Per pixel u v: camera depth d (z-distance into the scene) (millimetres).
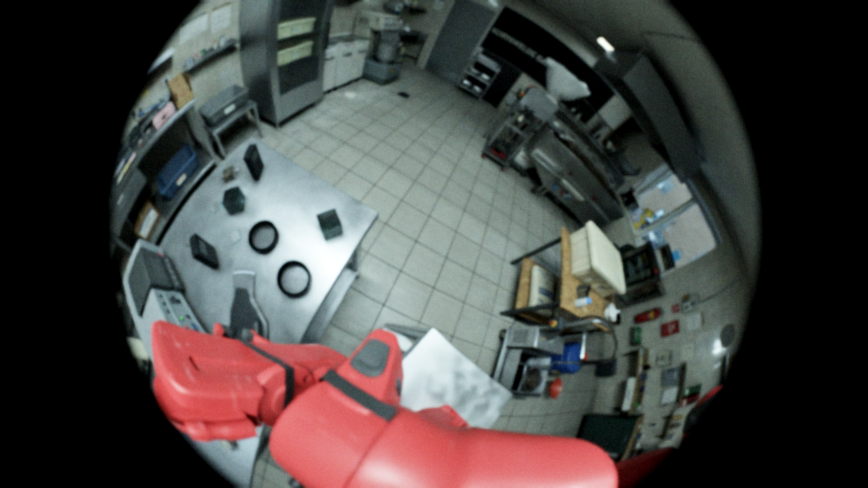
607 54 1205
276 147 1453
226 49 490
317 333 852
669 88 695
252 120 1437
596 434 875
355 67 2122
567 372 1164
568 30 1803
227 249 350
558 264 2245
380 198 1672
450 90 3480
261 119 1496
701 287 759
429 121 2541
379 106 2309
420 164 2053
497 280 1757
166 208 505
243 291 329
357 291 1264
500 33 2474
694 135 720
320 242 489
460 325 1429
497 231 2043
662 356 925
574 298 1055
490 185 2362
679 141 885
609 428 797
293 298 396
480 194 2204
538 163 2292
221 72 644
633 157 2831
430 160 2145
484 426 378
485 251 1856
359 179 1675
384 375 90
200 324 217
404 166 1952
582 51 2029
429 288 1479
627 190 2823
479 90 3485
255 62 800
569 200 2493
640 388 928
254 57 752
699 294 760
